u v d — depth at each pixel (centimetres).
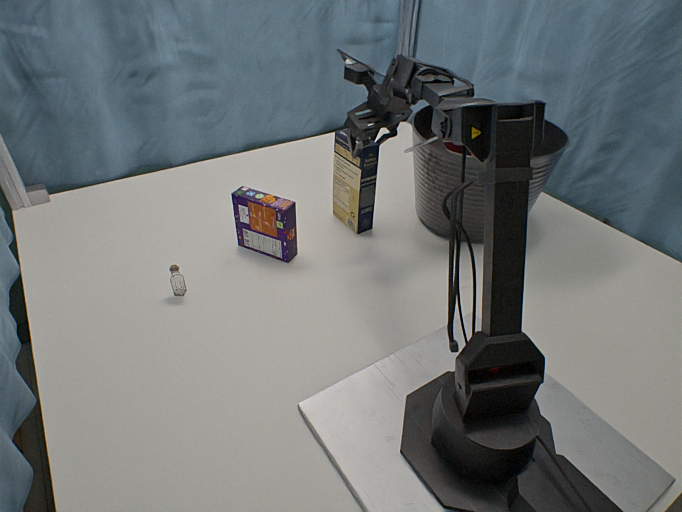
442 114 51.0
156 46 107.3
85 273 87.8
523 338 51.1
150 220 103.4
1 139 96.2
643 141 98.7
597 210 112.3
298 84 134.2
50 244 94.8
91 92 105.4
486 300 50.7
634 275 93.4
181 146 123.5
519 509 51.4
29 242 95.1
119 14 101.1
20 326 174.2
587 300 86.6
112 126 112.8
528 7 111.4
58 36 96.4
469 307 83.9
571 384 70.7
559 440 61.6
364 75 83.0
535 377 52.6
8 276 83.5
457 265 55.1
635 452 60.6
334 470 58.4
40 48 95.9
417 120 102.5
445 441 56.2
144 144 120.3
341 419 63.0
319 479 57.4
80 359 71.2
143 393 66.6
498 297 49.9
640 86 95.3
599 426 63.5
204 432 62.0
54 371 69.2
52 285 84.7
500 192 47.1
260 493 55.8
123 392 66.6
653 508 56.0
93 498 54.6
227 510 54.1
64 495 54.8
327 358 73.1
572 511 49.0
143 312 79.9
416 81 66.3
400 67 73.7
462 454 54.0
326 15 129.3
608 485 56.9
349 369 71.5
